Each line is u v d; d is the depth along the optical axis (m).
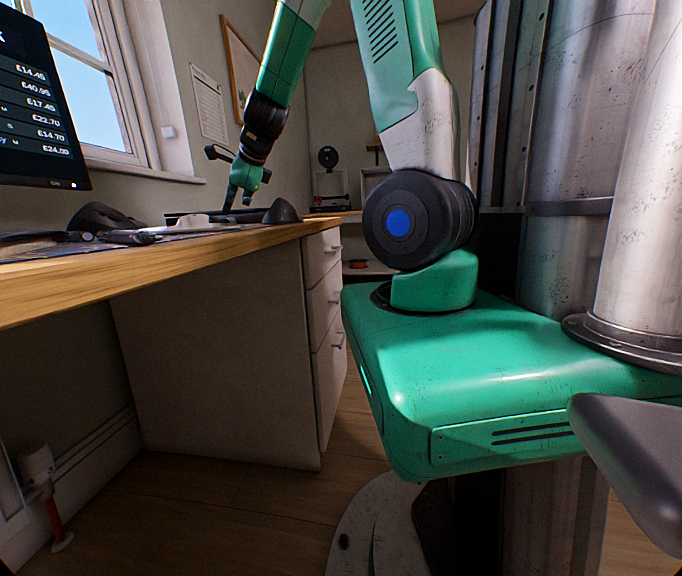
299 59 0.412
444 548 0.469
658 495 0.086
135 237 0.236
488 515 0.413
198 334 0.731
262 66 0.421
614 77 0.233
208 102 1.238
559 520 0.321
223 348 0.725
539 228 0.275
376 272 2.337
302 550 0.598
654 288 0.190
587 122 0.243
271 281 0.650
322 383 0.734
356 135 2.688
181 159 1.135
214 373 0.752
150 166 1.117
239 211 0.776
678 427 0.105
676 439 0.100
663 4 0.175
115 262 0.176
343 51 2.542
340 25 2.291
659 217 0.183
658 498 0.085
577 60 0.240
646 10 0.225
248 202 0.586
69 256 0.187
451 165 0.290
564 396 0.182
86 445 0.739
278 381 0.715
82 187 0.571
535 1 0.273
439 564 0.450
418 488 0.576
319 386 0.707
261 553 0.598
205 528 0.652
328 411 0.798
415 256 0.283
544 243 0.272
